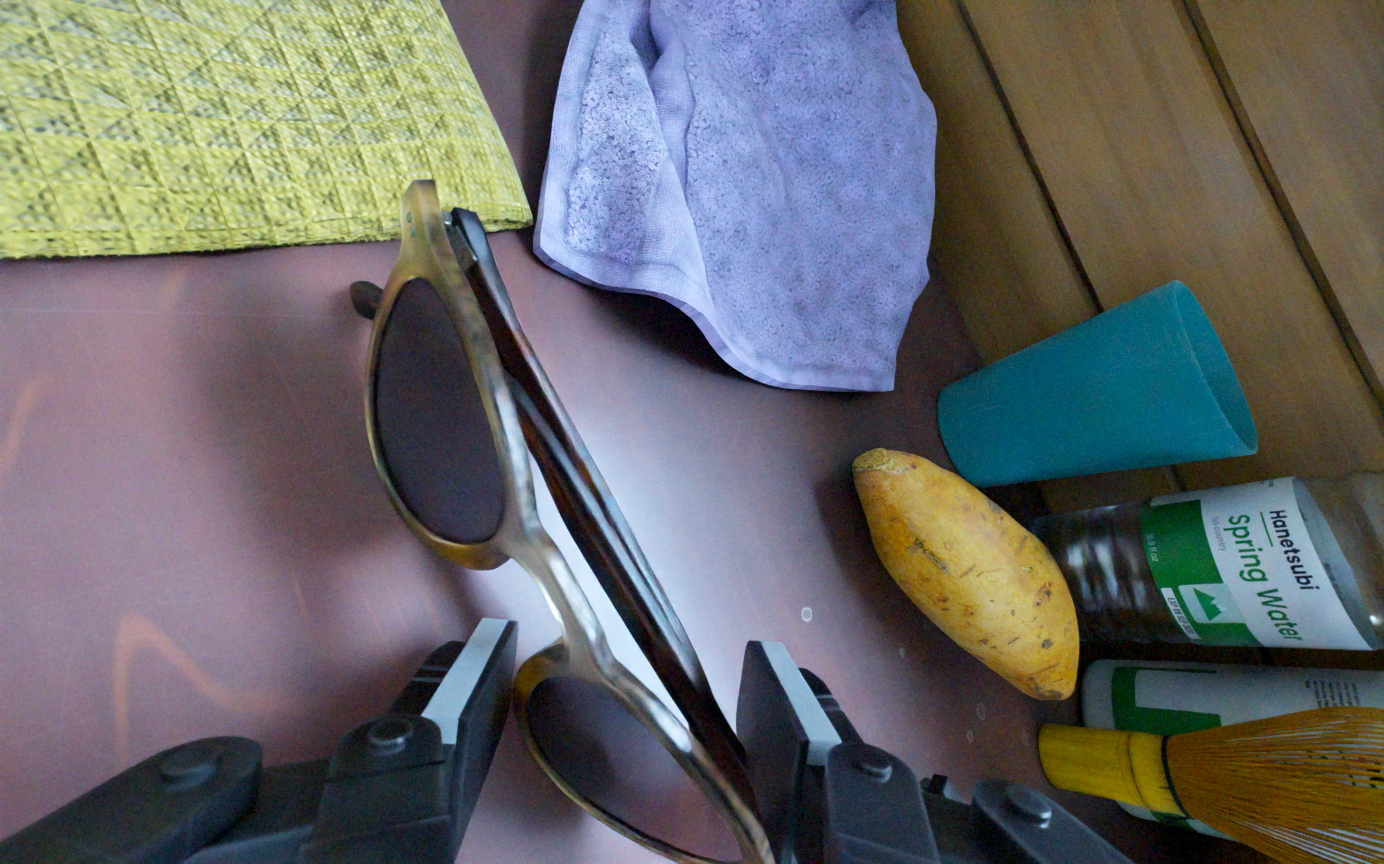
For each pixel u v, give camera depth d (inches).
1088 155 11.18
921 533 7.53
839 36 8.37
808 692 3.87
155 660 3.78
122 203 4.21
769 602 7.16
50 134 4.08
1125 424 8.67
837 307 9.39
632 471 6.49
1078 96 11.06
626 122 6.79
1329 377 9.84
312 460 4.62
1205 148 10.09
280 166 4.86
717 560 6.86
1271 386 10.32
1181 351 7.98
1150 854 11.23
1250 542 8.46
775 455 8.02
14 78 4.07
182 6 4.84
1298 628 8.27
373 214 5.24
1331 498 10.22
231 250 4.71
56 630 3.58
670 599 6.30
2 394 3.73
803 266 9.24
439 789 2.51
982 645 7.77
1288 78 9.31
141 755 3.63
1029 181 11.97
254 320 4.66
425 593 4.84
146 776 2.42
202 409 4.29
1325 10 8.93
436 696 3.27
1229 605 8.63
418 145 5.50
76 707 3.54
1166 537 9.24
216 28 4.95
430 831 2.05
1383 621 10.25
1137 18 10.26
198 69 4.76
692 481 6.97
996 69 11.84
